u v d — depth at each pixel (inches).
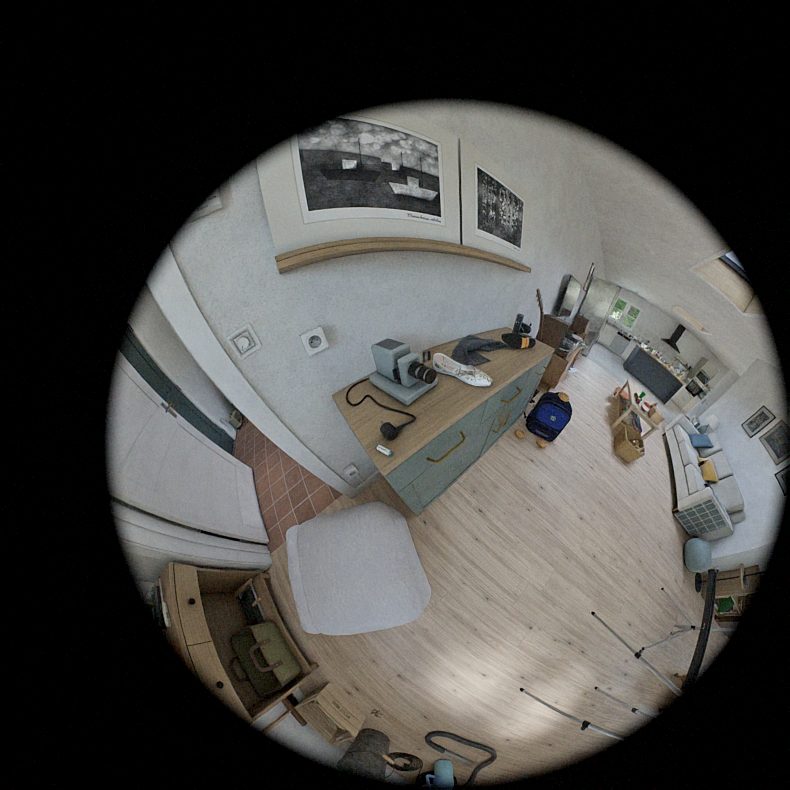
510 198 10.72
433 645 22.14
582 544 35.46
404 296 19.03
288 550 20.88
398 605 18.63
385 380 20.59
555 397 46.23
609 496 43.65
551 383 67.75
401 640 22.32
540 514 41.52
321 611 15.39
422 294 20.58
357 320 17.16
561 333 43.47
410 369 17.51
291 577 17.98
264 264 5.03
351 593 18.28
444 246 13.23
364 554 22.41
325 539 22.77
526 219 15.55
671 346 87.18
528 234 19.90
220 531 15.28
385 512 28.78
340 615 15.78
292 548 21.26
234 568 15.58
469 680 16.19
